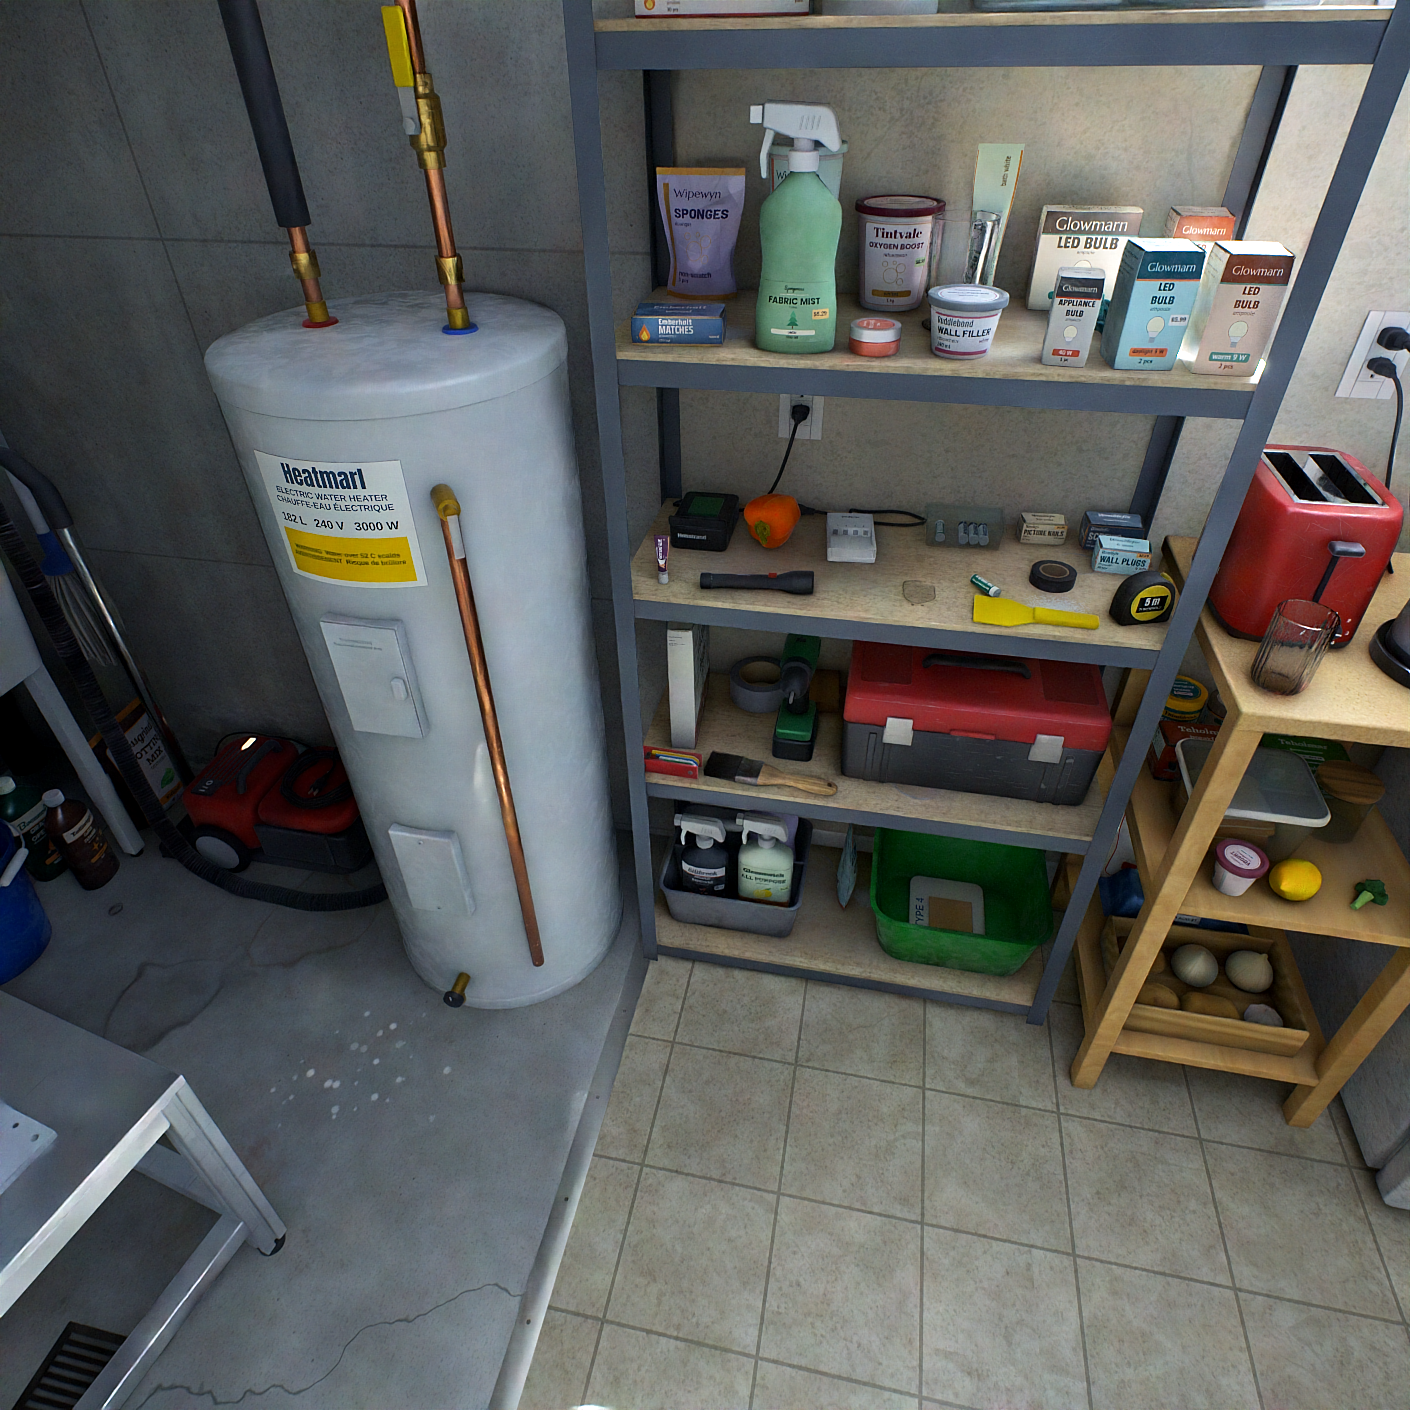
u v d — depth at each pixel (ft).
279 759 6.645
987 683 4.636
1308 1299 4.365
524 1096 5.240
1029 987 5.540
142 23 4.223
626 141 4.104
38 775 7.526
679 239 4.045
